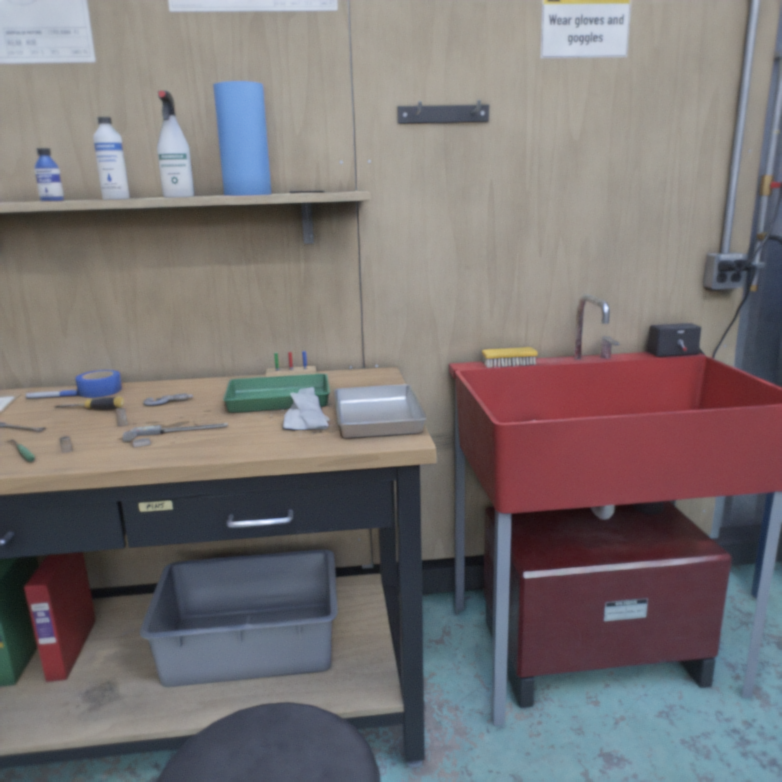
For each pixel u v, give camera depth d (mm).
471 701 1928
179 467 1368
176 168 1708
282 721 1071
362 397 1718
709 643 1901
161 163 1709
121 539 1447
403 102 1845
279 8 1743
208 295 1942
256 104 1672
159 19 1721
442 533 2262
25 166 1788
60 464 1392
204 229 1886
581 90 1888
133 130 1791
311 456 1394
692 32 1874
